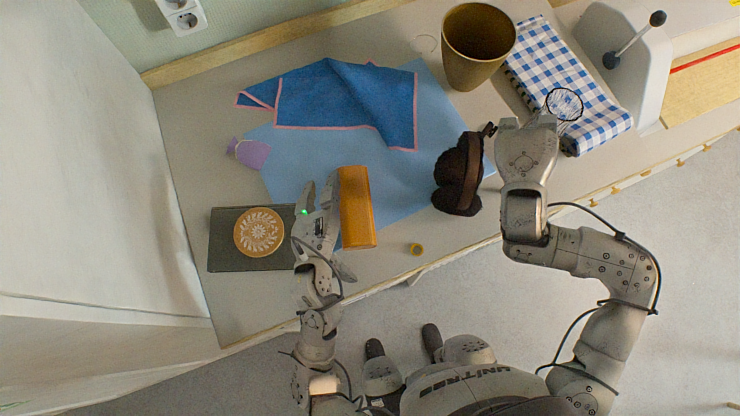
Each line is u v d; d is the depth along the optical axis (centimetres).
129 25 72.7
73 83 53.6
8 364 45.4
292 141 83.8
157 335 60.0
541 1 96.1
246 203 80.1
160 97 87.8
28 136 39.7
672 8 84.7
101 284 43.9
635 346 155.6
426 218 79.1
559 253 50.2
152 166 73.4
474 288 163.6
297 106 85.3
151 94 88.0
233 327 72.8
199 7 71.7
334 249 76.8
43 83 45.8
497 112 86.2
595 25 91.3
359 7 90.6
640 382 151.3
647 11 83.1
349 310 161.1
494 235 78.0
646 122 91.4
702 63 97.1
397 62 90.2
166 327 57.0
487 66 73.5
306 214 68.1
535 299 162.0
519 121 85.6
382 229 78.4
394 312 160.8
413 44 91.7
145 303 52.2
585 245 49.0
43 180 40.0
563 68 85.5
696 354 154.0
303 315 60.3
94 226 46.9
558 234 50.9
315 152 83.0
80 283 40.2
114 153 59.5
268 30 87.1
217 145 84.0
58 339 41.1
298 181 81.0
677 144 106.2
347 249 75.3
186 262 72.6
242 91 86.2
